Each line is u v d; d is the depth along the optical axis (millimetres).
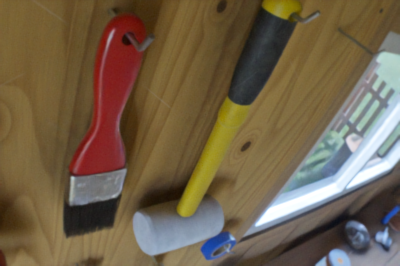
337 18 341
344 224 1479
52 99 247
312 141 589
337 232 1426
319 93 440
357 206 1483
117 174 279
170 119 333
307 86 412
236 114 301
